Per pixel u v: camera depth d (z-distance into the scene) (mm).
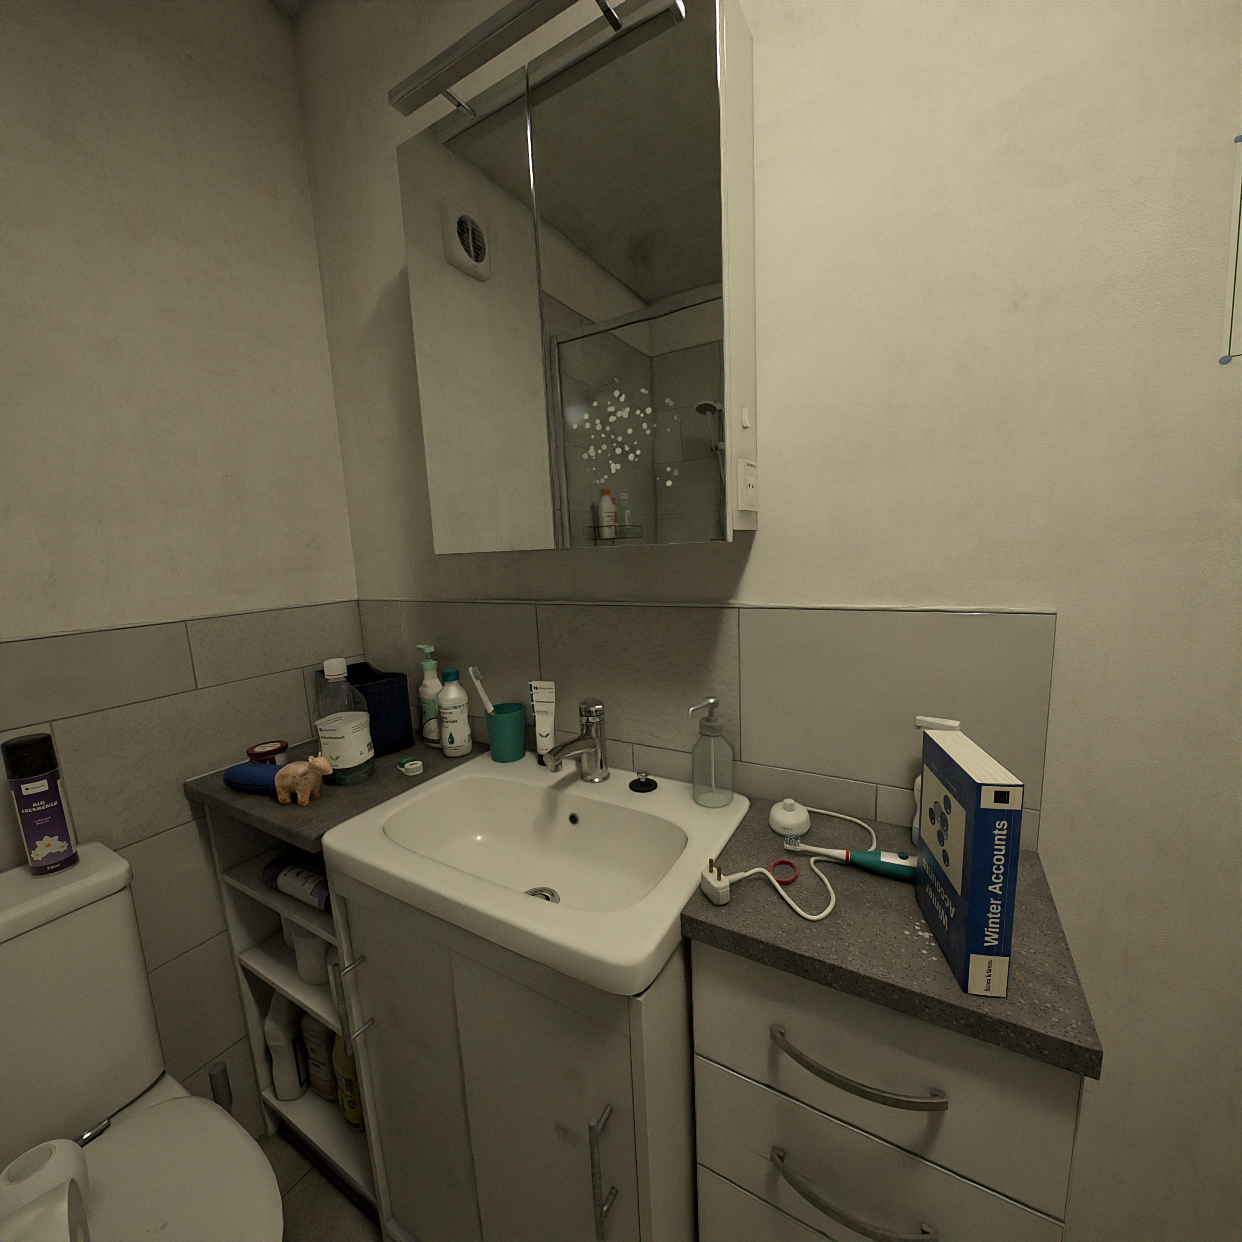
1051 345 590
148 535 943
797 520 756
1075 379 584
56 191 824
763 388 751
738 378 685
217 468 1031
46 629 836
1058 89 554
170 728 973
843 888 611
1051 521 614
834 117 658
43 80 805
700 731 807
